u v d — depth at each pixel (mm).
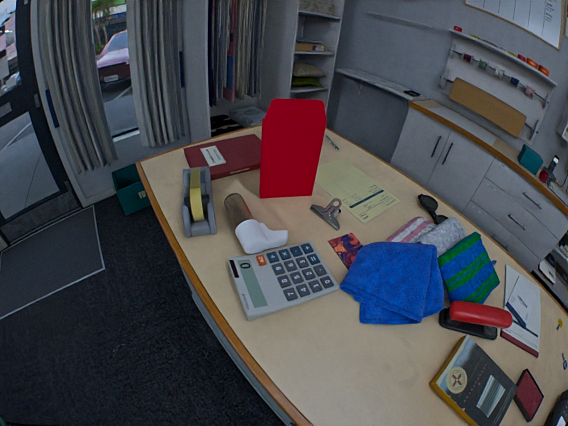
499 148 1101
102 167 1595
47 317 907
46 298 994
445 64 1412
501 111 1114
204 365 971
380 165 675
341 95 2371
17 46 608
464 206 1383
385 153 2240
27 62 743
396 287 346
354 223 490
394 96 1911
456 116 1402
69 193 1488
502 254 443
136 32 1098
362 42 1892
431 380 251
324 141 748
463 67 1295
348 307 350
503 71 1010
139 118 1538
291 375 268
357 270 381
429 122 1390
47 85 951
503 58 1000
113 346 932
